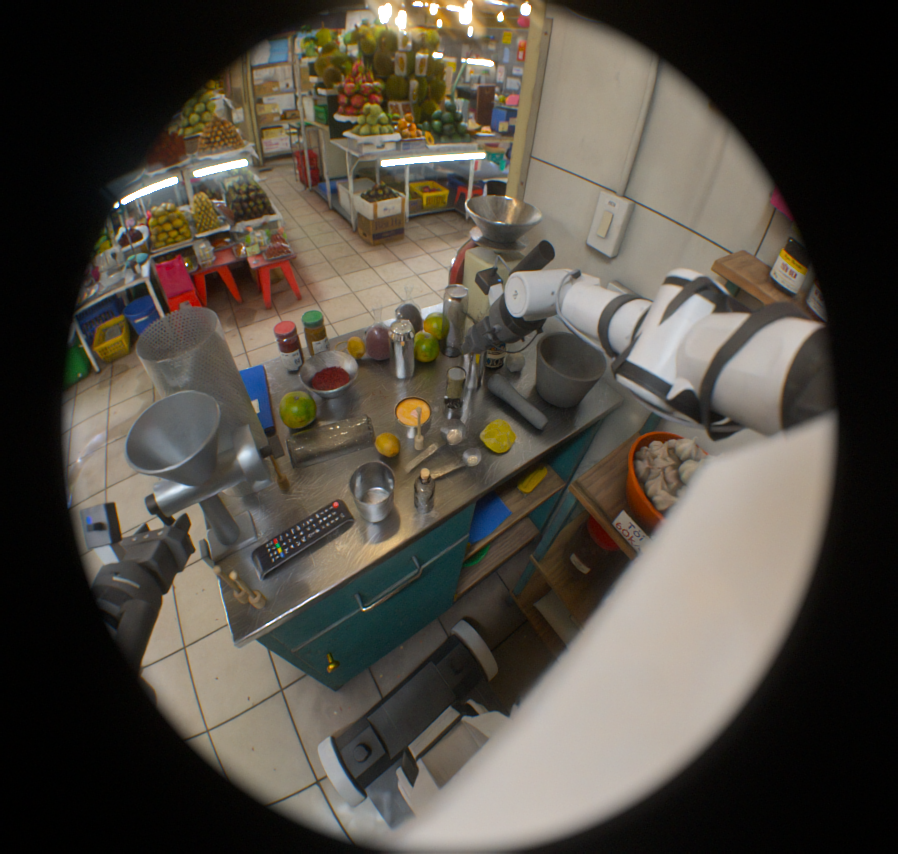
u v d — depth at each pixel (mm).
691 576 67
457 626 1139
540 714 58
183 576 1273
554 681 63
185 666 1072
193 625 1166
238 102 5021
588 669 62
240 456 467
